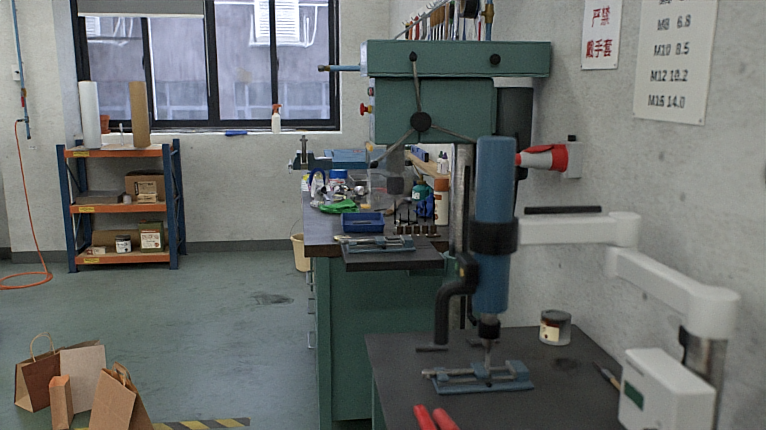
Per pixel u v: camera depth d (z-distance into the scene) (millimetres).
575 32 1725
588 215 1674
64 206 4713
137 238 5075
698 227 1211
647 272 1099
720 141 1142
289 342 3569
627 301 1483
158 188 4921
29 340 3583
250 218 5389
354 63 5229
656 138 1346
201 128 5400
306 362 3319
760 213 1047
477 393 1360
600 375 1445
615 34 1500
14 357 3365
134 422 2480
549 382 1411
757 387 1063
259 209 5382
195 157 5221
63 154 4634
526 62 1857
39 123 4852
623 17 1470
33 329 3739
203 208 5318
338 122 5538
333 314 2470
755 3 1046
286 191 5380
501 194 1135
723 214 1138
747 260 1080
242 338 3622
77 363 2801
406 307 2504
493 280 1168
